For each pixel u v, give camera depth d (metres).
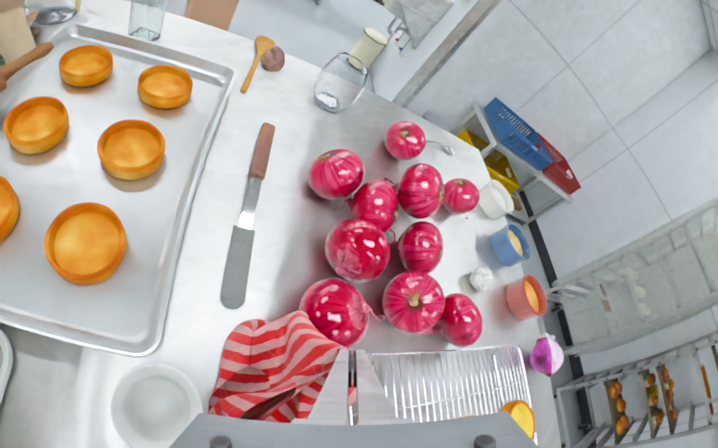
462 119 2.362
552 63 1.850
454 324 0.383
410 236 0.424
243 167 0.403
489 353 0.471
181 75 0.401
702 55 1.458
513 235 0.653
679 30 1.354
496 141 1.953
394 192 0.421
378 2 4.959
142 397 0.207
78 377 0.189
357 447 0.068
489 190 0.680
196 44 0.479
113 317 0.231
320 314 0.289
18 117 0.236
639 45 1.571
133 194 0.298
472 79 2.029
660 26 1.384
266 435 0.072
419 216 0.429
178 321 0.267
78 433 0.165
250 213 0.364
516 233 0.664
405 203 0.422
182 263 0.298
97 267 0.237
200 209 0.340
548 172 2.264
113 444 0.178
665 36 1.439
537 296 0.589
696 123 1.574
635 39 1.538
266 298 0.330
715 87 1.385
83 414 0.176
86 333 0.208
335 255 0.356
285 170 0.440
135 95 0.357
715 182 1.416
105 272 0.231
